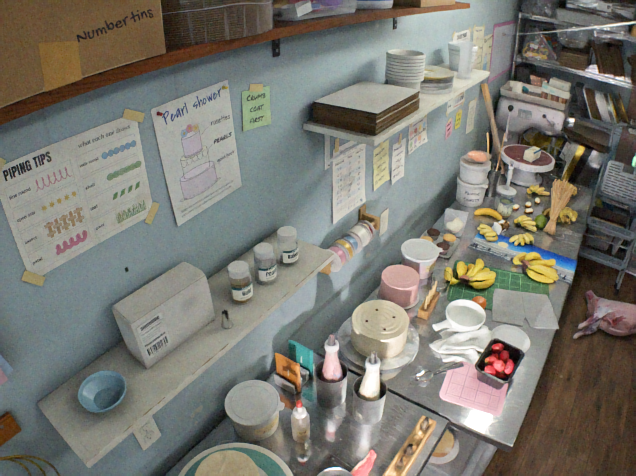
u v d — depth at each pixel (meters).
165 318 0.882
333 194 1.531
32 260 0.715
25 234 0.689
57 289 0.778
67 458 0.892
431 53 1.858
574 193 2.531
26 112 0.418
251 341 1.403
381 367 1.523
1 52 0.362
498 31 2.649
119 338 0.946
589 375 2.506
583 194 2.605
